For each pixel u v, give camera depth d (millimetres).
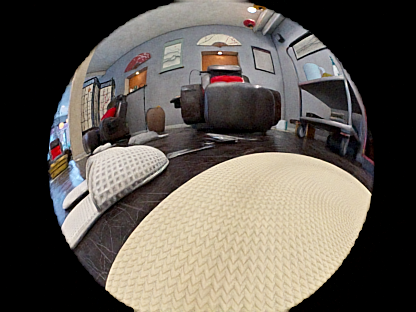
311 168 127
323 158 186
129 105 1537
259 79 1320
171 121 1766
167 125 1800
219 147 281
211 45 992
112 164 78
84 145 546
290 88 1125
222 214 73
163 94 1512
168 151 269
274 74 1201
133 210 74
